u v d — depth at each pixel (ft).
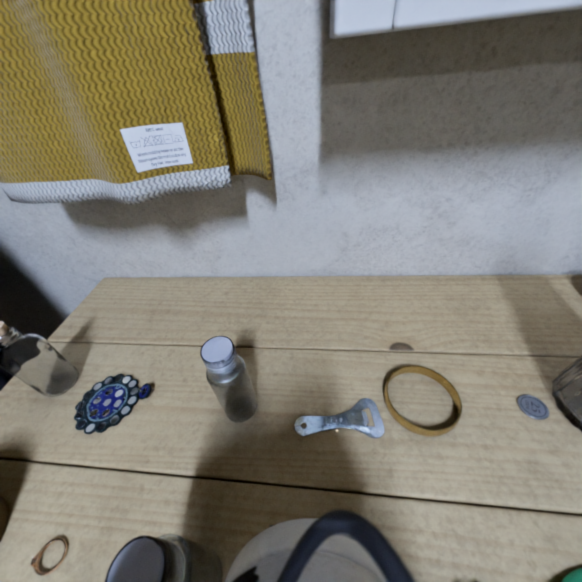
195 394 0.977
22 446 0.896
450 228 1.170
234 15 0.684
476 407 0.857
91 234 1.383
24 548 0.703
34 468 0.842
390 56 0.820
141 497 0.761
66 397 1.015
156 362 1.094
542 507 0.672
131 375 1.060
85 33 0.612
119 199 0.873
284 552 0.289
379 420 0.850
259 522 0.698
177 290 1.418
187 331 1.202
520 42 0.773
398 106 0.901
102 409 0.953
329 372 0.993
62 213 1.315
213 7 0.697
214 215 1.241
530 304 1.140
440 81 0.848
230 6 0.678
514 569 0.600
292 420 0.879
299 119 0.954
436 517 0.675
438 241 1.217
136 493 0.770
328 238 1.263
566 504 0.671
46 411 0.980
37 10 0.579
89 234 1.384
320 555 0.277
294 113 0.943
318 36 0.806
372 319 1.158
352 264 1.348
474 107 0.883
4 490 0.805
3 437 0.924
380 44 0.805
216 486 0.765
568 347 0.981
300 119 0.954
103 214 1.296
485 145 0.951
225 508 0.726
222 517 0.713
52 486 0.802
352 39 0.804
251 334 1.157
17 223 1.382
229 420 0.897
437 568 0.612
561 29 0.749
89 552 0.685
